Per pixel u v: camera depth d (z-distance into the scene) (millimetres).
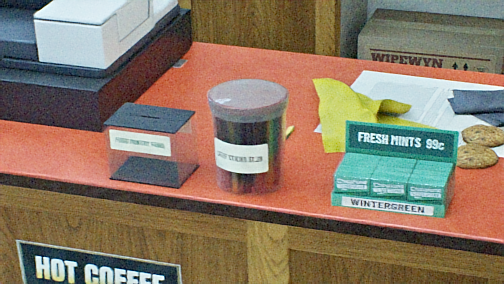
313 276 2309
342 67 2707
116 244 2406
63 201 2374
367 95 2588
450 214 2186
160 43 2641
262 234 2279
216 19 4034
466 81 2637
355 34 4127
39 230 2443
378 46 3970
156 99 2591
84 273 2475
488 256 2162
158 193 2271
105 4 2458
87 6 2451
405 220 2172
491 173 2305
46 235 2446
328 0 3873
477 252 2139
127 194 2291
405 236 2164
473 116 2499
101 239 2410
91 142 2436
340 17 3917
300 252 2285
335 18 3906
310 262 2292
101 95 2431
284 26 3977
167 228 2337
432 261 2203
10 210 2435
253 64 2728
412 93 2592
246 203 2230
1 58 2478
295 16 3944
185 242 2352
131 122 2242
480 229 2142
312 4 3903
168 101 2582
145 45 2592
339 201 2208
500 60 3889
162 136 2218
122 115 2266
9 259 2514
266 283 2344
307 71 2693
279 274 2322
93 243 2422
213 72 2697
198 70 2707
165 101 2582
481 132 2396
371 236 2185
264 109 2134
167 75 2688
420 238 2157
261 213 2226
